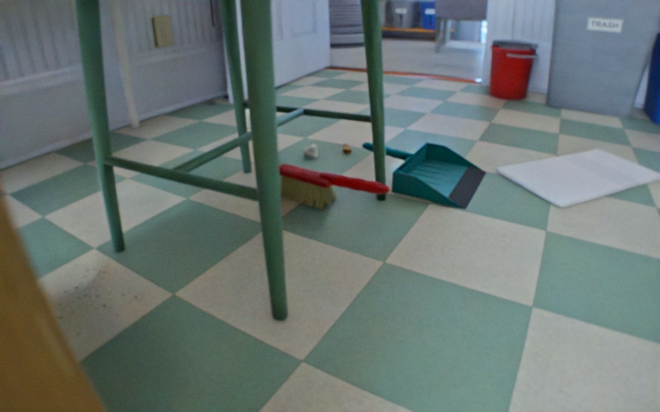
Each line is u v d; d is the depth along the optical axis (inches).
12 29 40.02
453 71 90.04
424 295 21.55
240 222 29.38
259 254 25.62
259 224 29.06
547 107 59.57
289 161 40.11
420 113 55.72
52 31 43.96
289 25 73.84
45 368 4.13
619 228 26.68
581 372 15.99
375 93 27.40
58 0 43.51
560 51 55.58
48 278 23.28
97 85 21.34
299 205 31.56
